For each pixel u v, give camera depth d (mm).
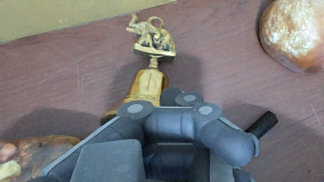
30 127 269
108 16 331
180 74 300
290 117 301
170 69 300
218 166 121
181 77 299
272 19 284
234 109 297
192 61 305
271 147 291
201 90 298
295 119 302
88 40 297
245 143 110
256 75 309
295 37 272
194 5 322
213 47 312
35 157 194
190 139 124
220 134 114
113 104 284
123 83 290
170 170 132
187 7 320
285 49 279
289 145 294
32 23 295
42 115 273
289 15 271
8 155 190
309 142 297
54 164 94
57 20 305
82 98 282
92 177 56
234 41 316
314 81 315
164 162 132
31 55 287
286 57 286
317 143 298
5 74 279
